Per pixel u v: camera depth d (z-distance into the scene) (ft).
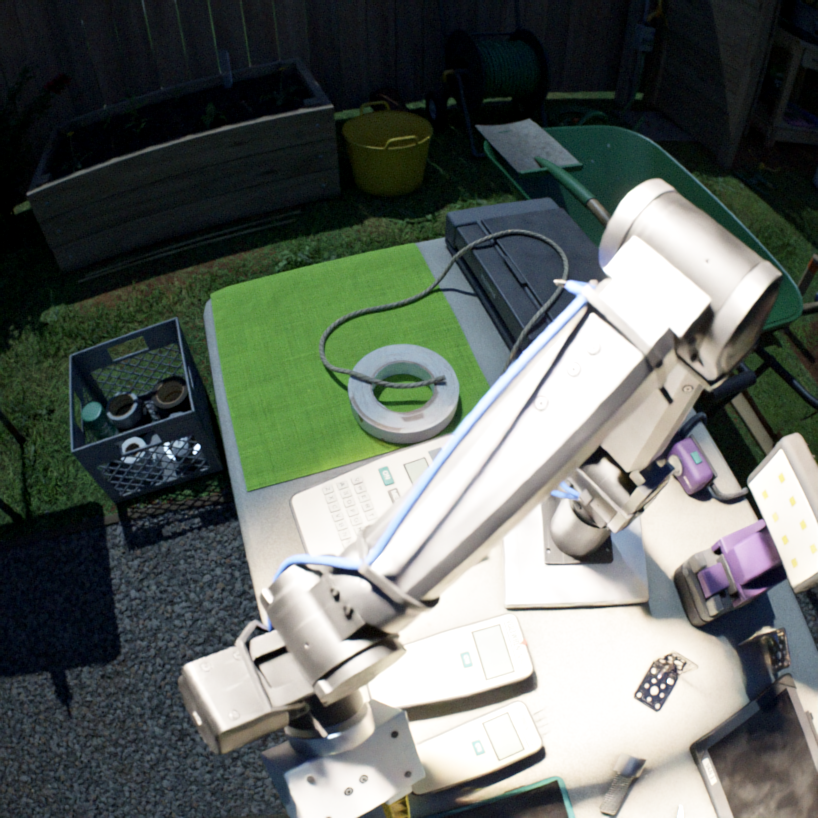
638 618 1.793
